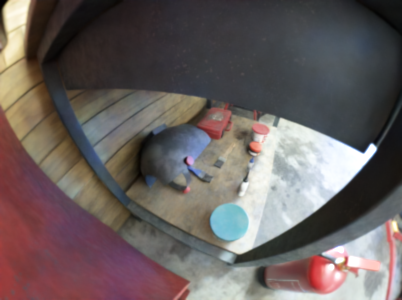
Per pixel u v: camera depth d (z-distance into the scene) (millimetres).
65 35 70
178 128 572
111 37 85
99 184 470
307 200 771
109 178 439
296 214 713
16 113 116
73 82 167
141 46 86
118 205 602
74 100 282
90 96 330
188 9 56
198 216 536
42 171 209
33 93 149
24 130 153
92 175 429
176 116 852
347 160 1030
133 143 597
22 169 96
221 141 851
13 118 110
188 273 518
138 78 111
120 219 634
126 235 623
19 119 130
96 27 78
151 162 461
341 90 51
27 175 106
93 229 257
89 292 52
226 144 833
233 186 635
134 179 675
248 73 75
